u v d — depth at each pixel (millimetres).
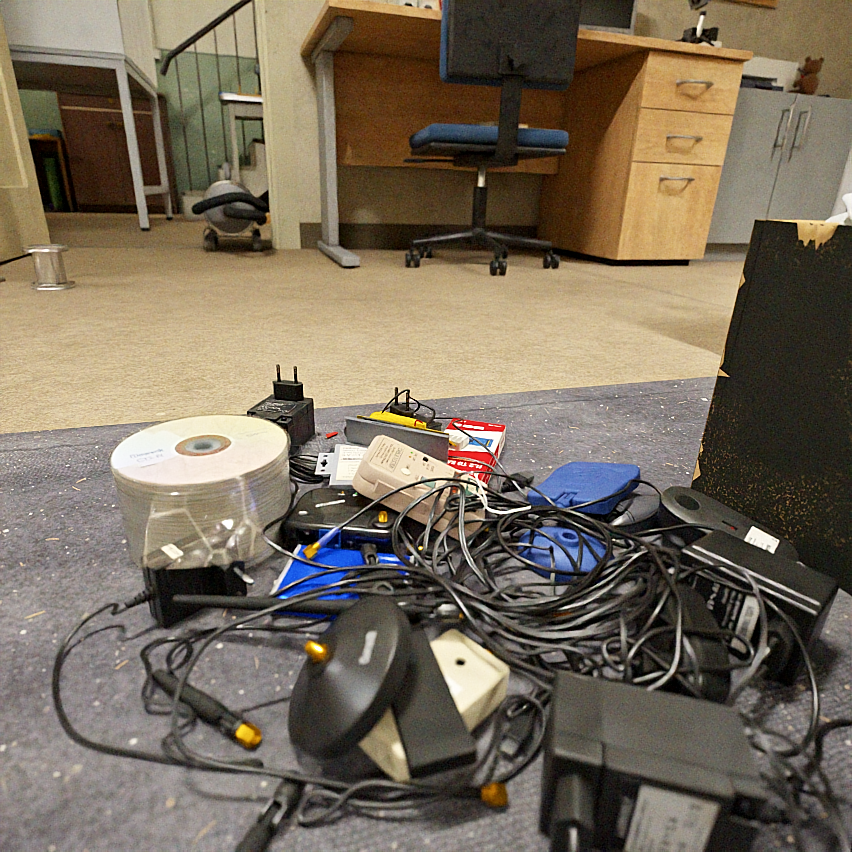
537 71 1675
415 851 234
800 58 2846
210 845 234
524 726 281
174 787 256
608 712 240
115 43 2695
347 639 271
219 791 255
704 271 2172
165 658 324
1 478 510
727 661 290
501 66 1630
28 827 238
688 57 1963
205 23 4447
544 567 368
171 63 4476
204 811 246
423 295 1488
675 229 2205
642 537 455
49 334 1002
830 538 403
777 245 421
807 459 411
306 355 930
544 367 910
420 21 1690
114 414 672
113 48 2699
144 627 346
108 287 1450
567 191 2447
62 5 2591
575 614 336
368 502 445
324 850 233
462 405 720
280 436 435
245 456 401
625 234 2147
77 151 4200
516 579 400
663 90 1980
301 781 248
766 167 2376
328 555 395
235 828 240
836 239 372
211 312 1213
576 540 405
